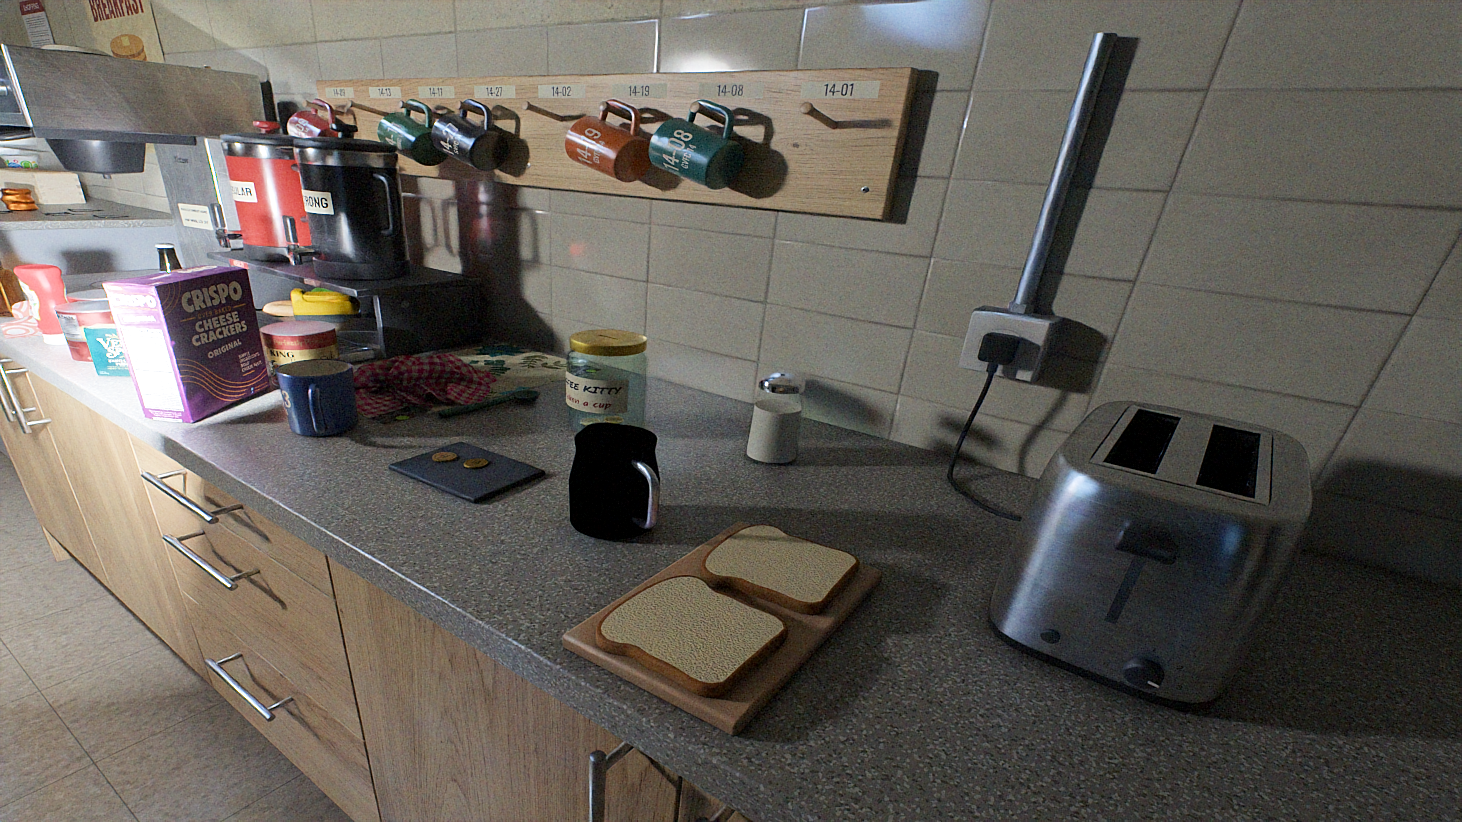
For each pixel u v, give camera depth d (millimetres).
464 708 716
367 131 1394
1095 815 413
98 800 1247
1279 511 446
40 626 1670
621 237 1144
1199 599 458
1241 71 651
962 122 801
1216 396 749
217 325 909
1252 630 465
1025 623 534
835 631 564
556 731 621
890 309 924
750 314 1052
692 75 946
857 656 537
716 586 591
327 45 1414
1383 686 539
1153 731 480
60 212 1963
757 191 949
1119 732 477
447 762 792
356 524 680
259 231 1301
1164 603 470
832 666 524
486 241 1338
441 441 885
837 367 998
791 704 485
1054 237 785
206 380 901
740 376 1101
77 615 1715
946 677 520
